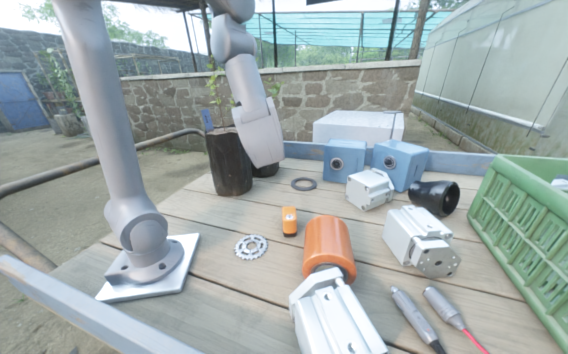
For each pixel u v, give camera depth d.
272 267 0.376
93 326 0.253
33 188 2.388
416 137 3.687
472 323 0.281
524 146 1.964
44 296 0.282
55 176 0.512
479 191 0.430
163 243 0.363
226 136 0.524
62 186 2.403
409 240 0.340
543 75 1.848
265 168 0.697
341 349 0.193
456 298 0.312
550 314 0.263
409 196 0.535
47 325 1.002
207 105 2.898
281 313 0.302
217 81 2.684
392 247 0.393
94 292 0.344
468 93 3.077
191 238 0.438
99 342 0.927
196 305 0.318
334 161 0.634
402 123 1.023
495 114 2.348
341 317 0.218
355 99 2.213
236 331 0.283
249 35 0.389
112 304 0.324
